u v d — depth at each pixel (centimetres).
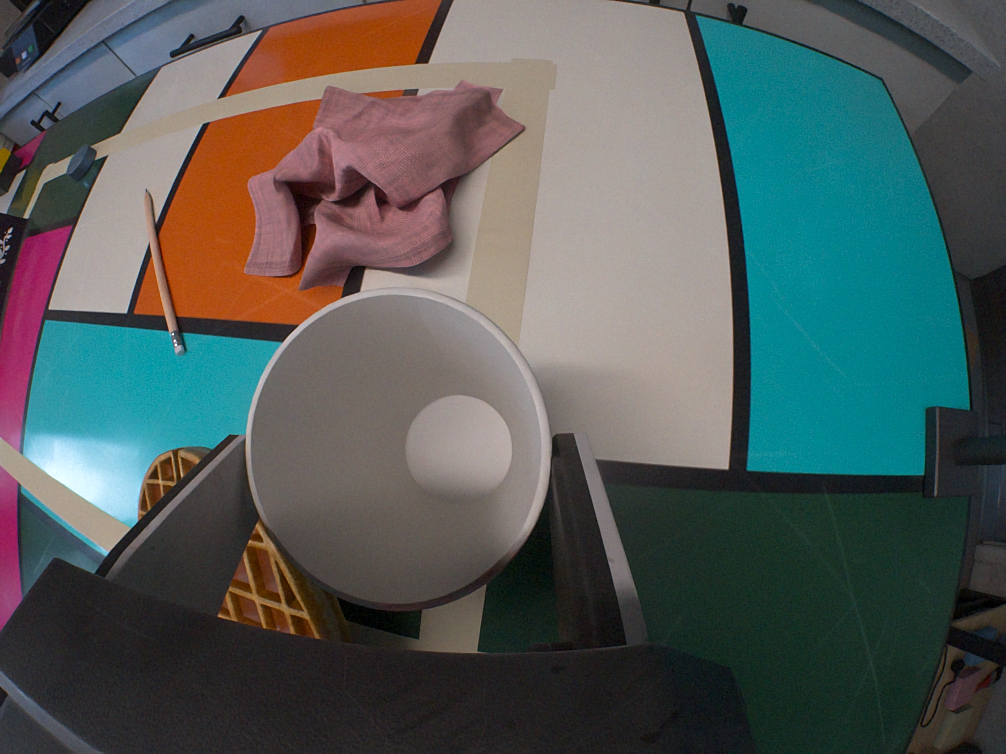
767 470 18.5
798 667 16.0
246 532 9.2
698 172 22.0
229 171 25.1
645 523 18.6
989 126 41.9
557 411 20.0
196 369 22.1
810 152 21.9
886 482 17.5
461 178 22.9
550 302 21.0
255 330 22.1
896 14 19.3
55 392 23.3
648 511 18.7
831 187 21.2
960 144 52.4
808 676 15.8
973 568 75.2
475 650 17.9
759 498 18.3
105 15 27.8
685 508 18.6
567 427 19.8
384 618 18.6
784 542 17.7
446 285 21.6
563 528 6.8
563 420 19.9
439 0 27.3
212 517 7.9
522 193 22.4
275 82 26.8
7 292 26.7
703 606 17.5
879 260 20.0
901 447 17.8
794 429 18.8
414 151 19.0
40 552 20.6
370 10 27.9
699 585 17.7
